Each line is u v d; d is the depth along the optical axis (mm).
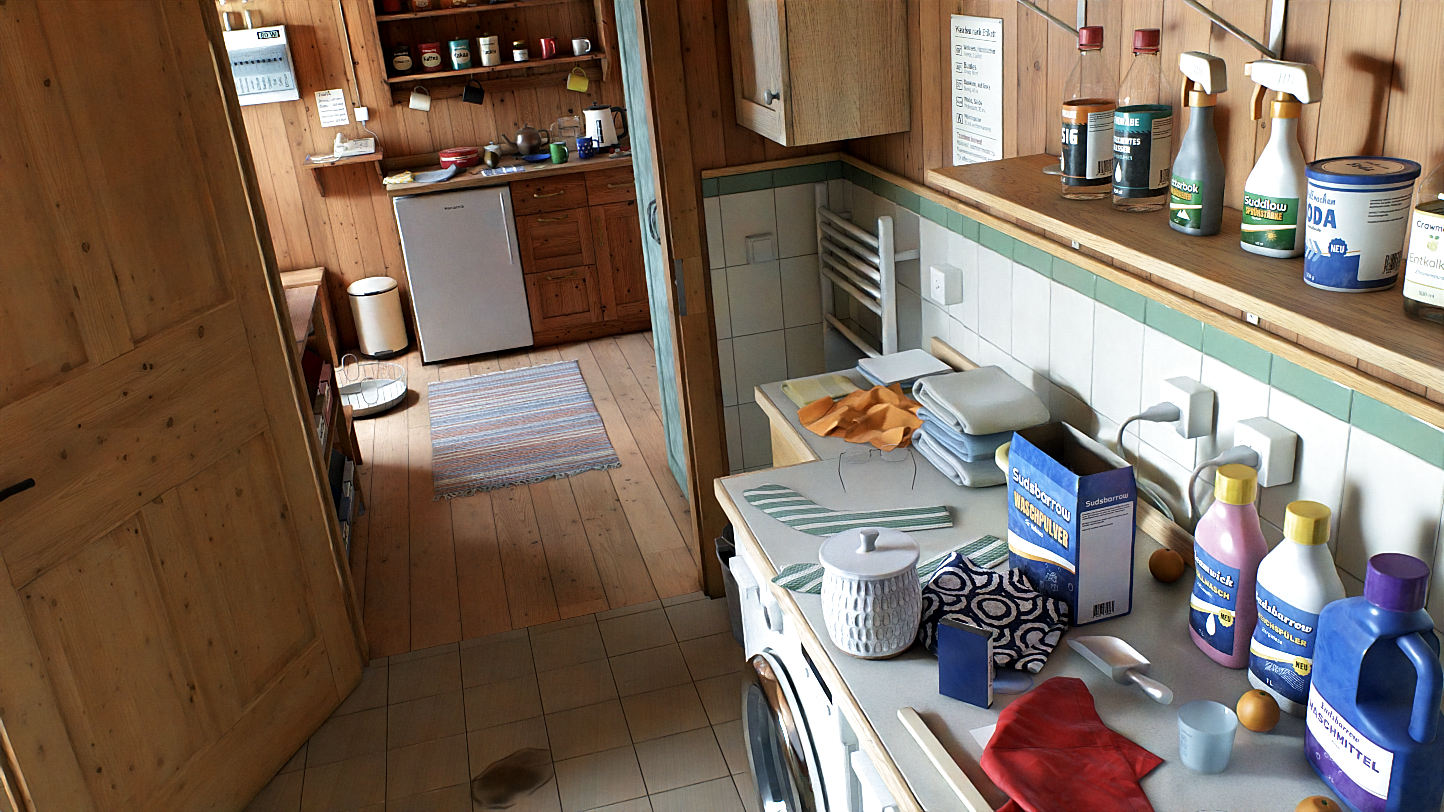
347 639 3251
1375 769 1258
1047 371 2266
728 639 3368
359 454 4773
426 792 2866
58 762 2326
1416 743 1230
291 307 3844
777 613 1991
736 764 2859
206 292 2701
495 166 5723
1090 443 1718
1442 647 1413
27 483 2165
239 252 2796
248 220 2823
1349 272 1270
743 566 2202
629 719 3062
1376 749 1250
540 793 2825
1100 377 2077
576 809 2761
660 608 3561
